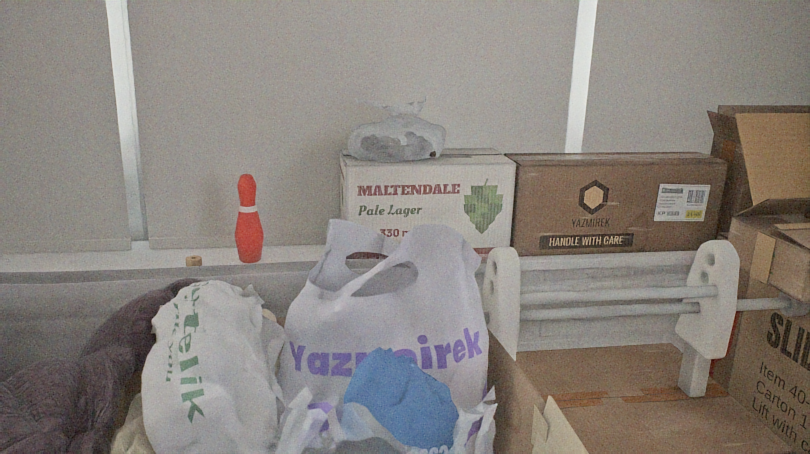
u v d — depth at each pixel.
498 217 1.509
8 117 1.441
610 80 1.629
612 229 1.604
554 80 1.607
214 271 1.378
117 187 1.521
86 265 1.471
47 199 1.505
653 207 1.606
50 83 1.433
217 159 1.537
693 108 1.685
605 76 1.624
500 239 1.526
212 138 1.521
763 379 1.427
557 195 1.556
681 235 1.639
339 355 0.906
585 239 1.601
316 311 0.894
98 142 1.485
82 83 1.443
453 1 1.514
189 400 0.639
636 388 1.347
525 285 1.618
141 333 0.941
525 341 1.666
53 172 1.489
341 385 0.907
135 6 1.414
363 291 1.041
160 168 1.523
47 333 1.215
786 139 1.534
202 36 1.453
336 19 1.486
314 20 1.479
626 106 1.655
